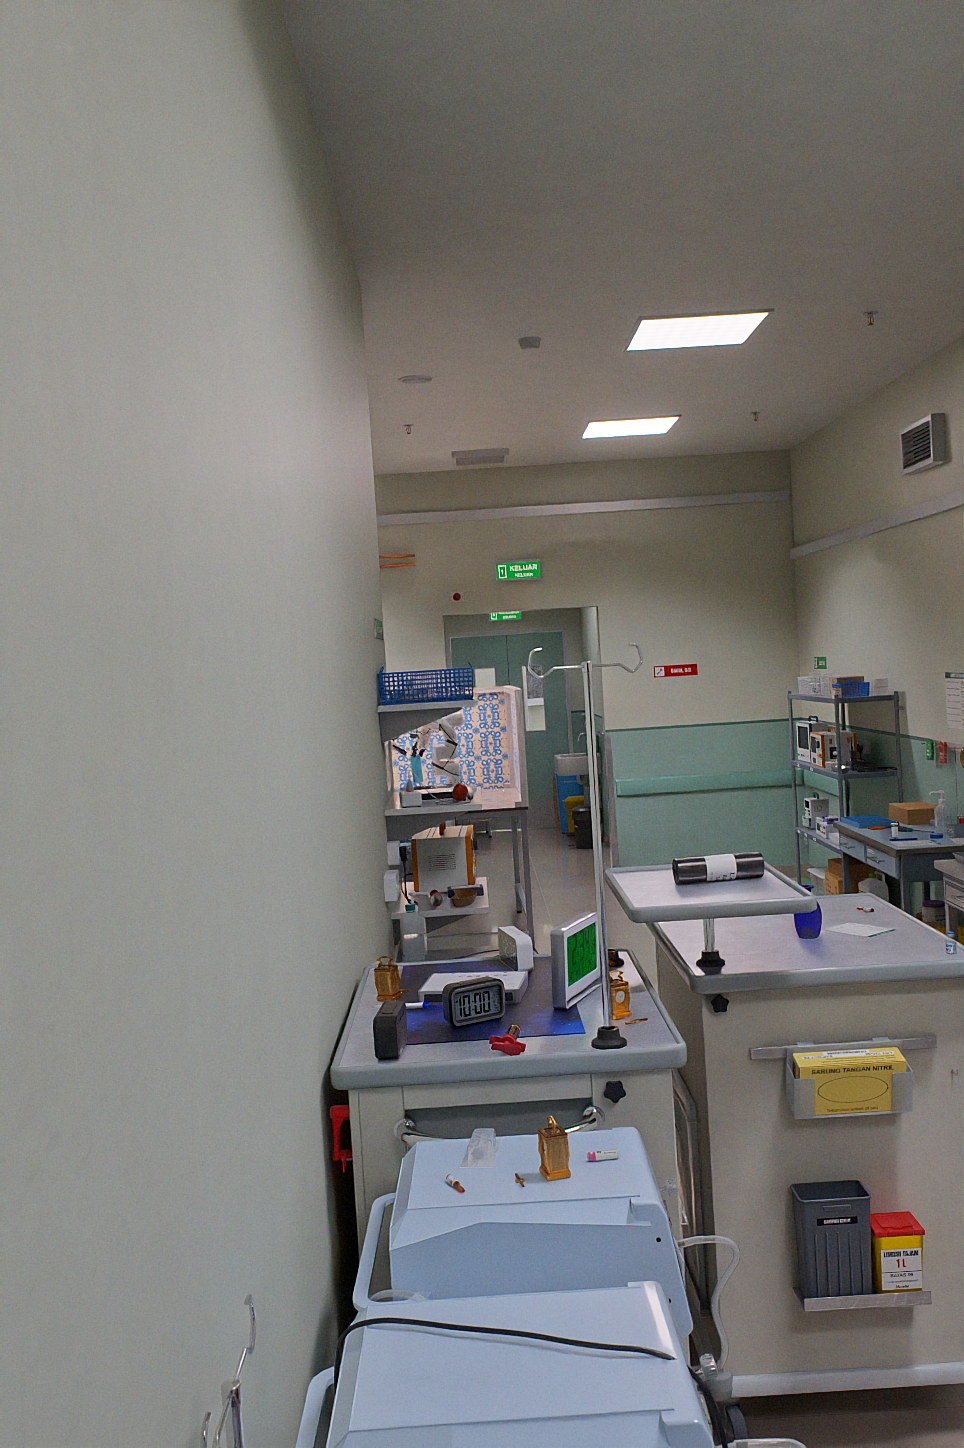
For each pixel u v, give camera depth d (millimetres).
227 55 2115
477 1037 2576
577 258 4929
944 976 2938
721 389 7611
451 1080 2421
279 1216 1909
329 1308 2385
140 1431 1139
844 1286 2937
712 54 3314
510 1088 2448
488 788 9543
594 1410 1468
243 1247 1632
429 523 10136
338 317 3958
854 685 8286
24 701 954
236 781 1778
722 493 10158
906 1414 3141
